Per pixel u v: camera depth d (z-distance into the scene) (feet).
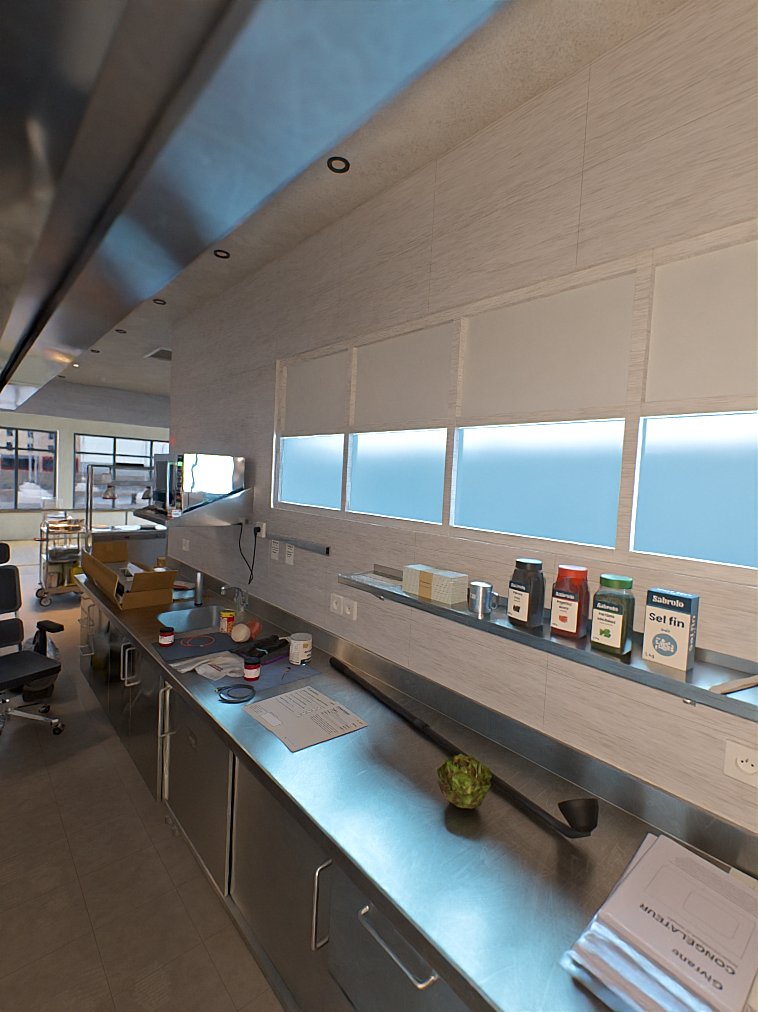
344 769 4.601
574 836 3.768
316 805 4.080
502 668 5.239
